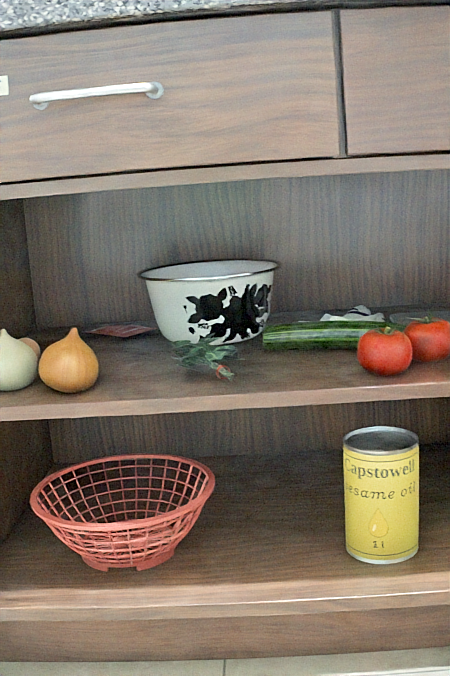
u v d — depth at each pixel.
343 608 0.918
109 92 0.744
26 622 1.002
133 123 0.786
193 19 0.762
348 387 0.876
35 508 1.002
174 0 0.734
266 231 1.330
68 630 1.002
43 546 1.101
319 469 1.320
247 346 1.115
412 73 0.765
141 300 1.364
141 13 0.740
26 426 1.286
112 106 0.783
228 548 1.063
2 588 0.985
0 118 0.790
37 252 1.353
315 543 1.058
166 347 1.146
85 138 0.791
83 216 1.336
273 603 0.920
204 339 1.011
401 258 1.331
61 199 1.331
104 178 0.819
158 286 1.113
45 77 0.779
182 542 1.090
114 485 1.313
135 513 1.150
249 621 0.988
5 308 1.214
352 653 0.994
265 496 1.227
